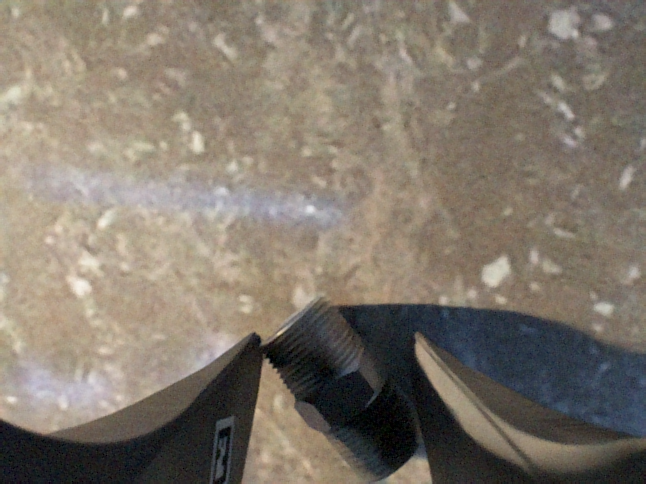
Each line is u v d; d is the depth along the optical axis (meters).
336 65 0.159
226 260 0.157
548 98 0.160
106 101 0.158
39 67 0.158
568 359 0.157
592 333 0.158
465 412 0.091
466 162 0.159
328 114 0.159
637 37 0.161
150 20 0.159
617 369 0.157
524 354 0.157
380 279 0.157
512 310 0.157
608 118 0.160
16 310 0.155
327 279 0.157
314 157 0.158
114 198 0.157
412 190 0.158
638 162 0.160
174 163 0.157
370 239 0.158
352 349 0.135
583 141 0.160
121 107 0.158
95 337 0.155
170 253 0.156
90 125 0.157
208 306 0.156
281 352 0.133
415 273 0.157
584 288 0.158
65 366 0.155
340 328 0.136
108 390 0.155
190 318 0.156
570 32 0.161
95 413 0.155
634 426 0.157
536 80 0.160
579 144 0.160
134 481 0.061
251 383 0.131
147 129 0.158
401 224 0.158
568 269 0.158
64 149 0.157
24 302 0.155
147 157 0.157
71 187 0.157
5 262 0.156
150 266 0.156
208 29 0.159
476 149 0.159
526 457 0.067
